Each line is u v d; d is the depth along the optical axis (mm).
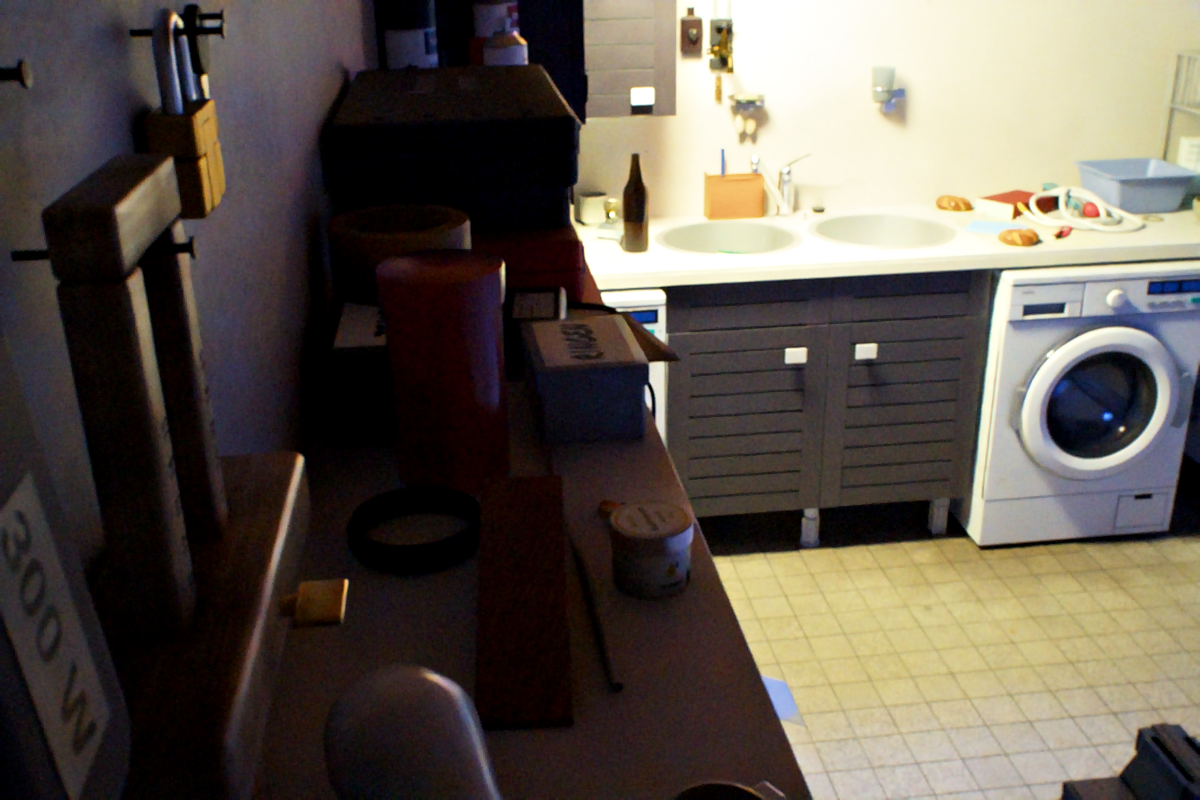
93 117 344
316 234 854
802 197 3711
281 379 654
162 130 383
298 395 715
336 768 412
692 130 3590
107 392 259
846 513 3768
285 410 662
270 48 692
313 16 923
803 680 2960
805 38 3529
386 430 740
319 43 954
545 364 729
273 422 619
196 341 312
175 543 277
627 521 574
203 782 247
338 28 1127
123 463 266
